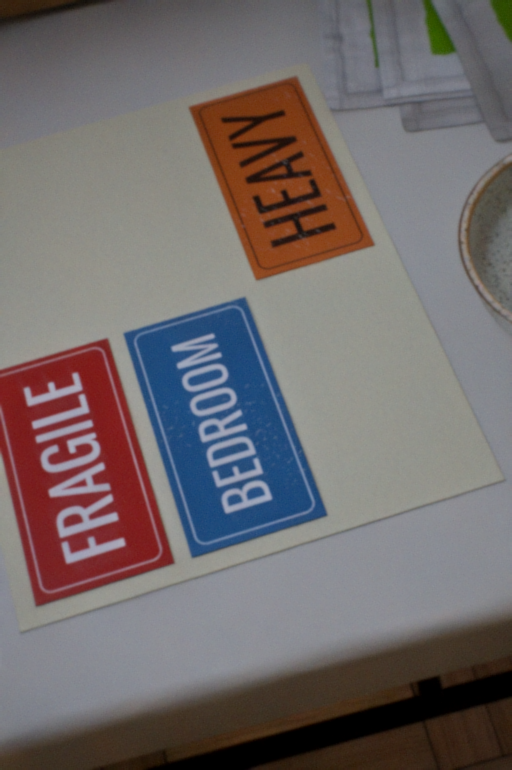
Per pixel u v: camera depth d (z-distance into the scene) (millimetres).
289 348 477
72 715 411
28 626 427
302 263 496
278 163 525
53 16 587
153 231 513
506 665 1169
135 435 462
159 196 522
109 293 498
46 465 459
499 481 440
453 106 533
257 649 416
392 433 453
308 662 415
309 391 466
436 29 554
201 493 447
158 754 1156
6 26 586
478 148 521
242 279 496
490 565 424
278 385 468
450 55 546
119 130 544
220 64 560
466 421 453
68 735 412
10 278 507
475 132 526
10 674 420
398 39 553
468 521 434
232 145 532
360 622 418
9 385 479
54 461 459
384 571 427
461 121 528
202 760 836
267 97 545
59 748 416
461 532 432
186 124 542
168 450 457
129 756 437
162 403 468
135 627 424
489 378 463
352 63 551
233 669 414
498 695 845
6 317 497
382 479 444
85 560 437
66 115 553
